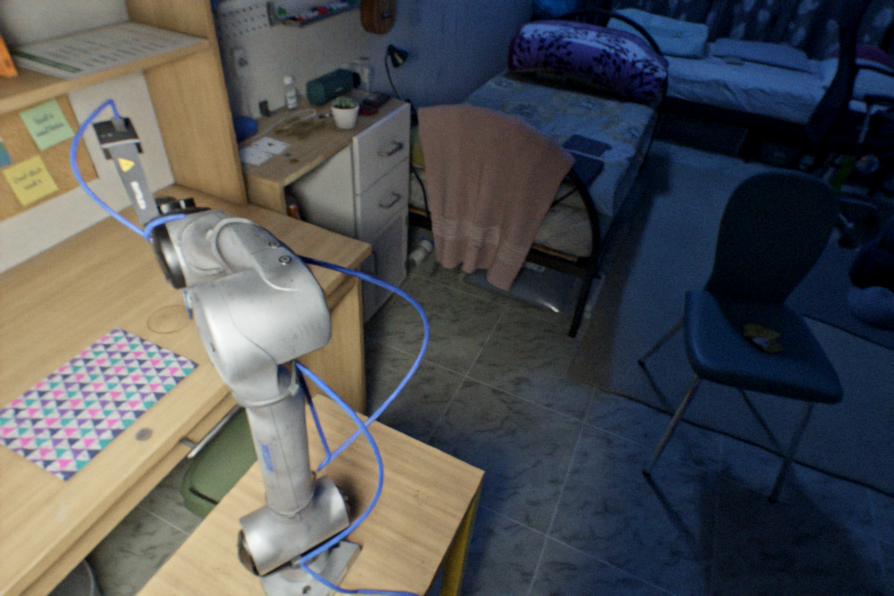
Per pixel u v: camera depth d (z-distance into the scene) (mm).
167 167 1407
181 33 1126
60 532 714
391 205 1848
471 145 1859
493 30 3242
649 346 2150
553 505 1601
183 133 1306
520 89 2932
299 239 1266
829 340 2252
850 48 2446
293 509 533
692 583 1454
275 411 401
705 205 3084
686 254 2678
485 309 2263
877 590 1473
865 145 2599
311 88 1711
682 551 1520
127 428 843
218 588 649
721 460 1764
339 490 622
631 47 2872
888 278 2412
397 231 2050
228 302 322
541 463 1709
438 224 2127
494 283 2110
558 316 2261
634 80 2824
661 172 3367
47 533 712
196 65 1168
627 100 2914
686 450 1785
